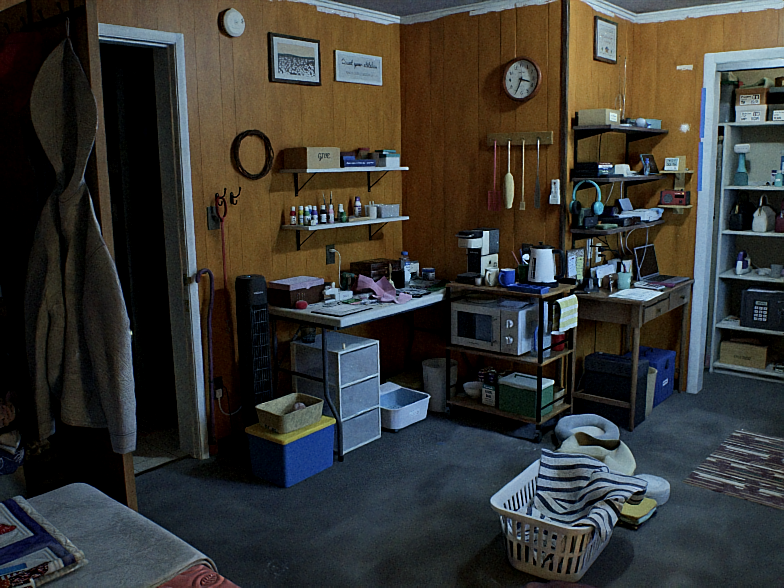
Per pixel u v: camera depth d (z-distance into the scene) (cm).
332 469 343.9
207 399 356.7
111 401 205.6
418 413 398.0
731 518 287.1
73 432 247.7
